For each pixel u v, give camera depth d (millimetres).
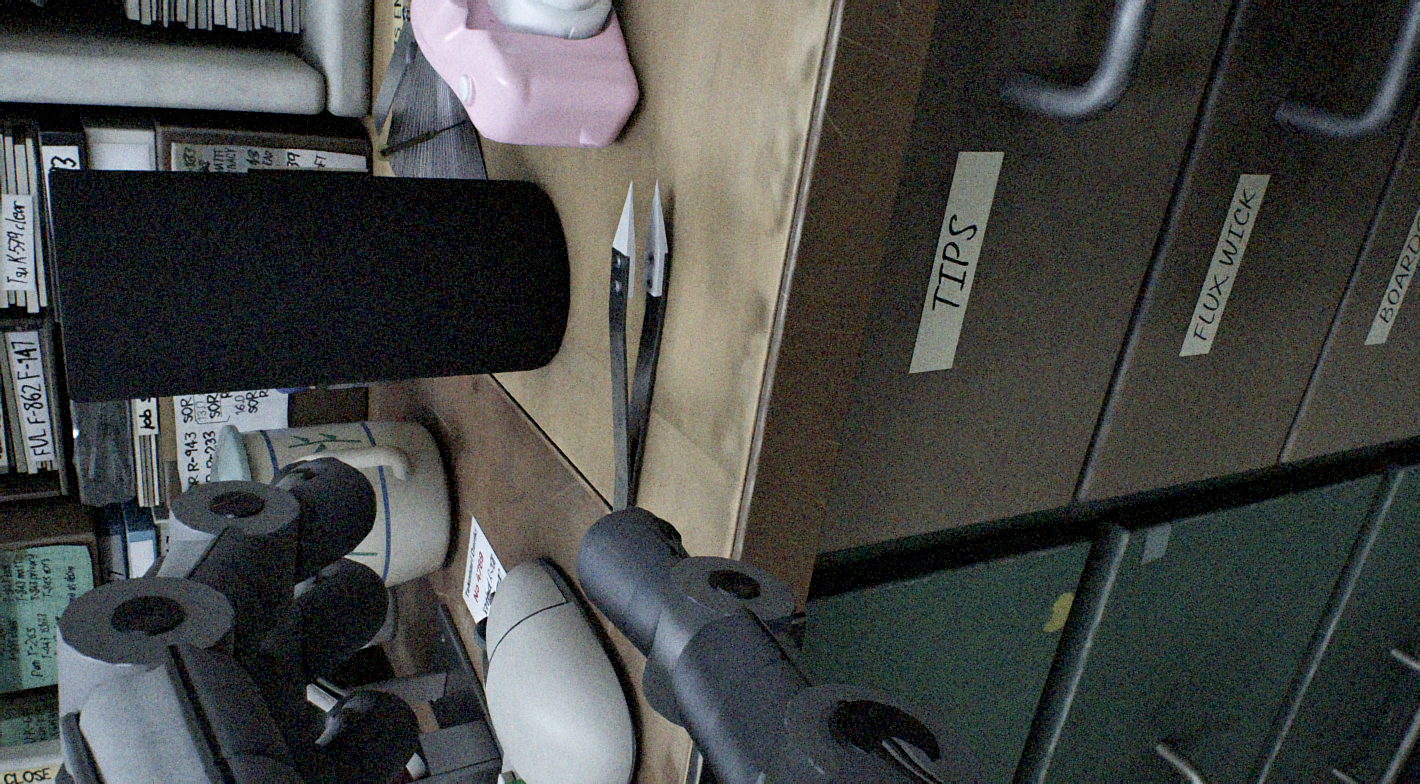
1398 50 340
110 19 641
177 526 135
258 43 634
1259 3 349
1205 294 400
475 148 461
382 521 505
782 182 276
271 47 627
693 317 320
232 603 124
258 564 132
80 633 110
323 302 350
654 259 327
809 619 376
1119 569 468
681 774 352
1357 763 746
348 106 588
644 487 358
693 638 140
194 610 117
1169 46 336
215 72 549
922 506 370
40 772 567
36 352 597
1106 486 422
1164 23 330
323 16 574
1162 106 346
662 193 329
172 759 99
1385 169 429
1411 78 342
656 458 348
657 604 149
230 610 118
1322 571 576
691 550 334
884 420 342
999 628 439
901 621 404
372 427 529
